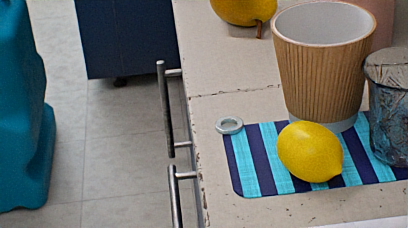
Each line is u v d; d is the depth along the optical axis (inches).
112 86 108.79
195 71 38.31
